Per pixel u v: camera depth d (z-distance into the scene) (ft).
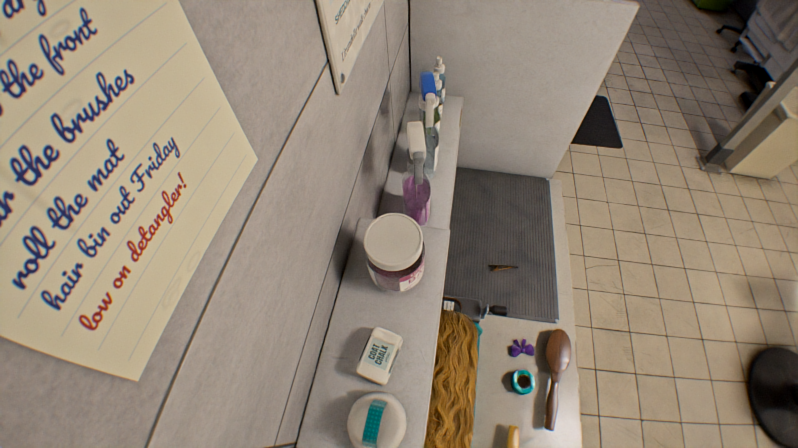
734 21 11.724
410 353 1.419
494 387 2.544
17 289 0.307
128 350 0.465
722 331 5.361
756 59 8.600
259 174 0.801
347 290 1.573
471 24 2.446
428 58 2.741
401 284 1.450
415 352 1.422
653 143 7.853
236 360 0.786
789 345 5.155
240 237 0.754
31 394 0.326
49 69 0.316
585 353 5.232
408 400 1.318
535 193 3.566
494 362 2.648
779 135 6.176
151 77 0.455
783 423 4.372
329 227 1.361
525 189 3.595
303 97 0.978
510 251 3.184
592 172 7.324
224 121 0.633
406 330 1.473
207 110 0.582
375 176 2.095
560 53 2.518
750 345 5.203
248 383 0.852
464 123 3.272
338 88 1.203
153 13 0.438
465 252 3.181
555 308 2.881
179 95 0.513
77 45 0.342
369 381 1.356
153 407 0.530
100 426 0.425
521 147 3.419
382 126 2.107
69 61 0.337
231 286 0.739
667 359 5.143
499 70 2.731
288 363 1.102
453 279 3.031
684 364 5.088
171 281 0.544
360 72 1.498
